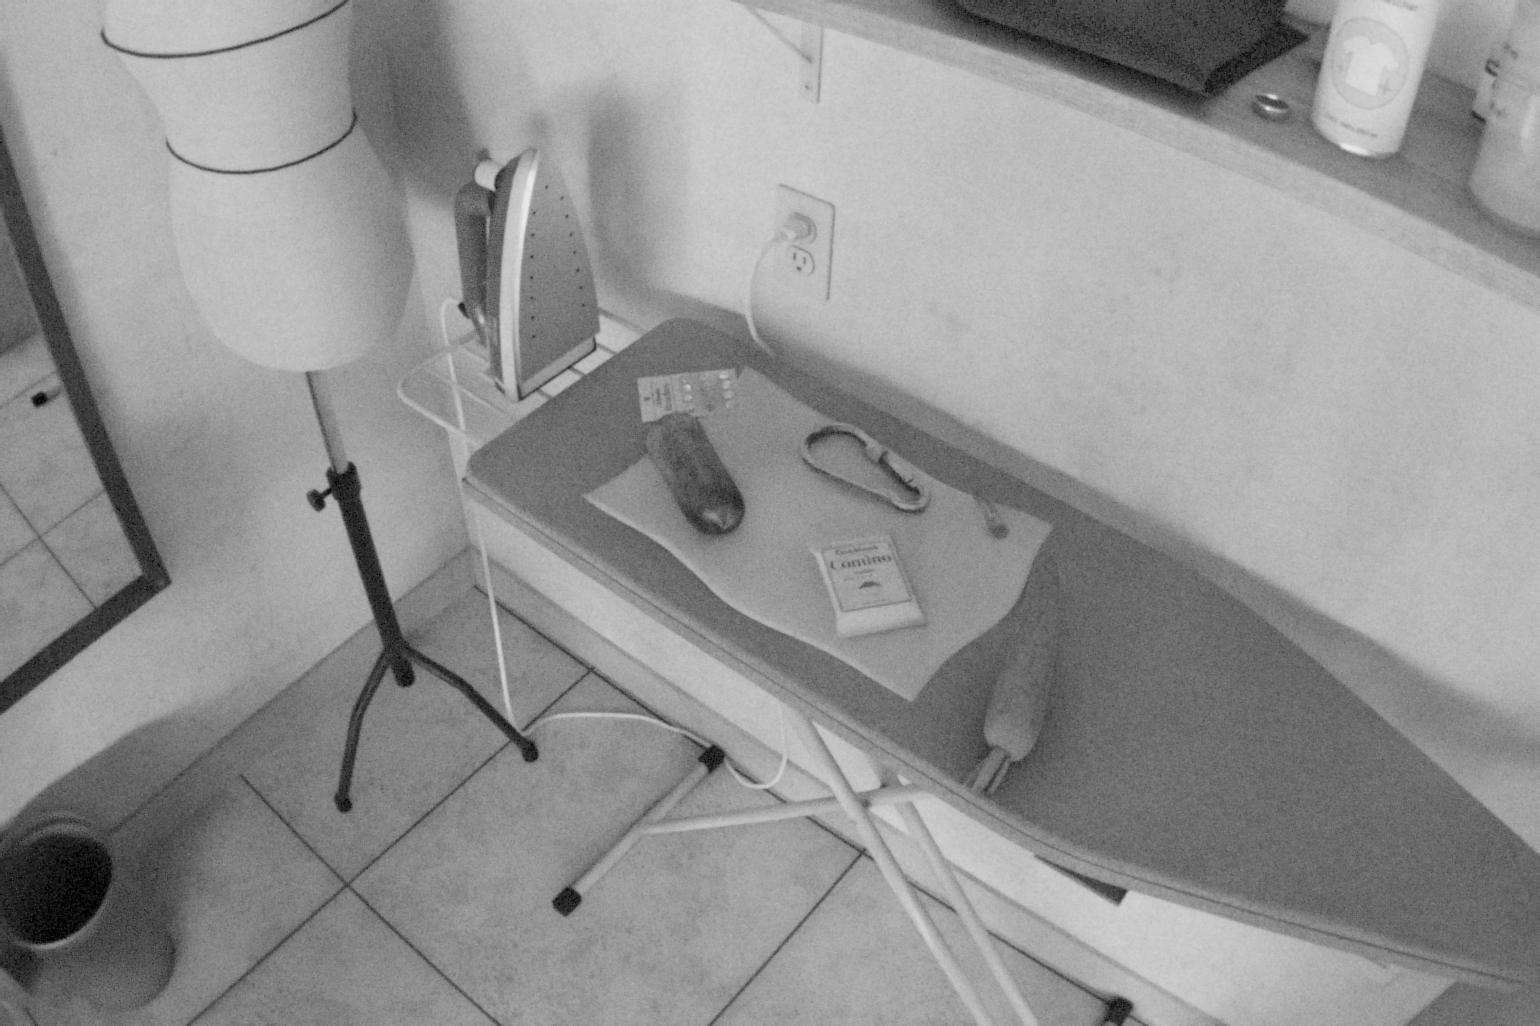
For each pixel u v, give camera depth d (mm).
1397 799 834
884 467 1102
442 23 1321
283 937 1588
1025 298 1030
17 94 1016
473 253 1157
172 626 1560
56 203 1125
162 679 1581
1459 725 949
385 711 1911
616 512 1049
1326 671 933
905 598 967
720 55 1088
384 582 1610
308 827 1734
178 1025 1458
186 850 1679
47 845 1423
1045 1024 1542
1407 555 902
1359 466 892
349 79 1400
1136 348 981
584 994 1565
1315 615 1003
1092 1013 1552
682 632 983
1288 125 567
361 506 1502
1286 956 1284
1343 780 850
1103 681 925
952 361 1128
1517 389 756
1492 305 738
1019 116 925
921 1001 1572
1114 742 881
